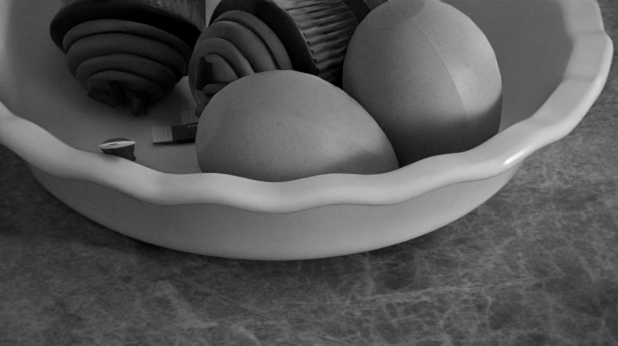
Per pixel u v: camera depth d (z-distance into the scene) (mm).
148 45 680
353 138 599
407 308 604
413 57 614
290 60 640
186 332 589
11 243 635
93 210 614
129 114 705
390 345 585
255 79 603
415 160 632
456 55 617
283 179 589
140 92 690
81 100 714
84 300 605
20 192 666
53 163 580
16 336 586
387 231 605
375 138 608
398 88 615
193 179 568
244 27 643
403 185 570
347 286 615
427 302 607
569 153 699
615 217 657
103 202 603
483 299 609
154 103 703
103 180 569
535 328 595
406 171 577
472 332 592
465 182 603
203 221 589
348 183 565
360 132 602
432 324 596
